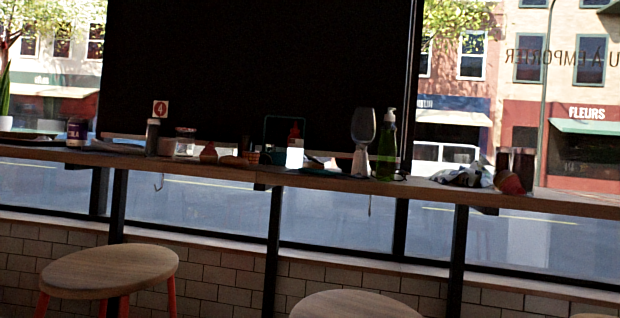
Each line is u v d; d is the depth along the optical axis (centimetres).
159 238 135.7
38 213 157.5
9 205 159.9
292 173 97.3
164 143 115.1
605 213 82.8
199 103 143.9
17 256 148.4
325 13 136.5
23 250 147.9
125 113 149.3
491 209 90.6
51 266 83.3
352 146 133.4
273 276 123.7
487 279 119.5
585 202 84.4
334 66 135.3
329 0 136.4
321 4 136.8
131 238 137.6
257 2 141.0
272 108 138.8
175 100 145.6
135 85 148.9
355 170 104.2
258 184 100.9
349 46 134.7
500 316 117.7
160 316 137.3
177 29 146.5
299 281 128.7
